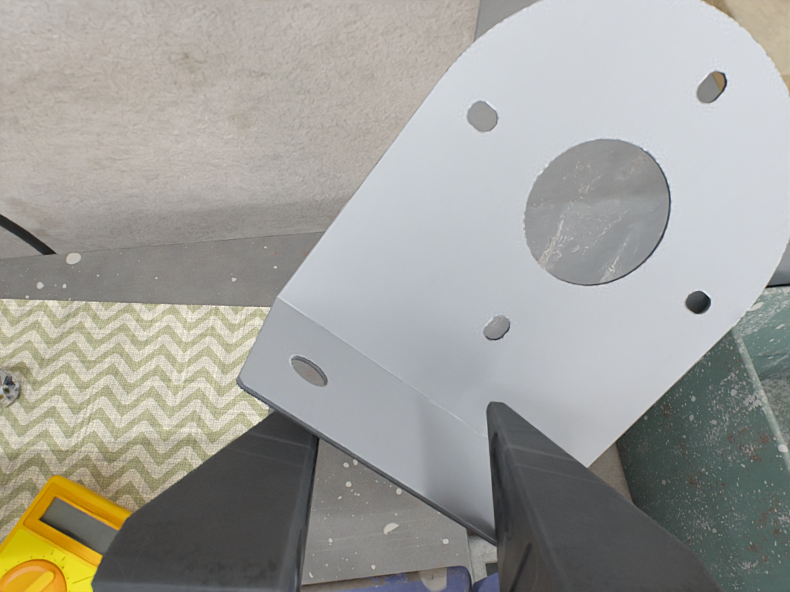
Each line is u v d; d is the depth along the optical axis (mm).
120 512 355
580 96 132
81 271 469
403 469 118
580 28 127
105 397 418
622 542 96
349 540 378
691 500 864
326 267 143
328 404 119
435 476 124
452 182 137
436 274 145
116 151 466
